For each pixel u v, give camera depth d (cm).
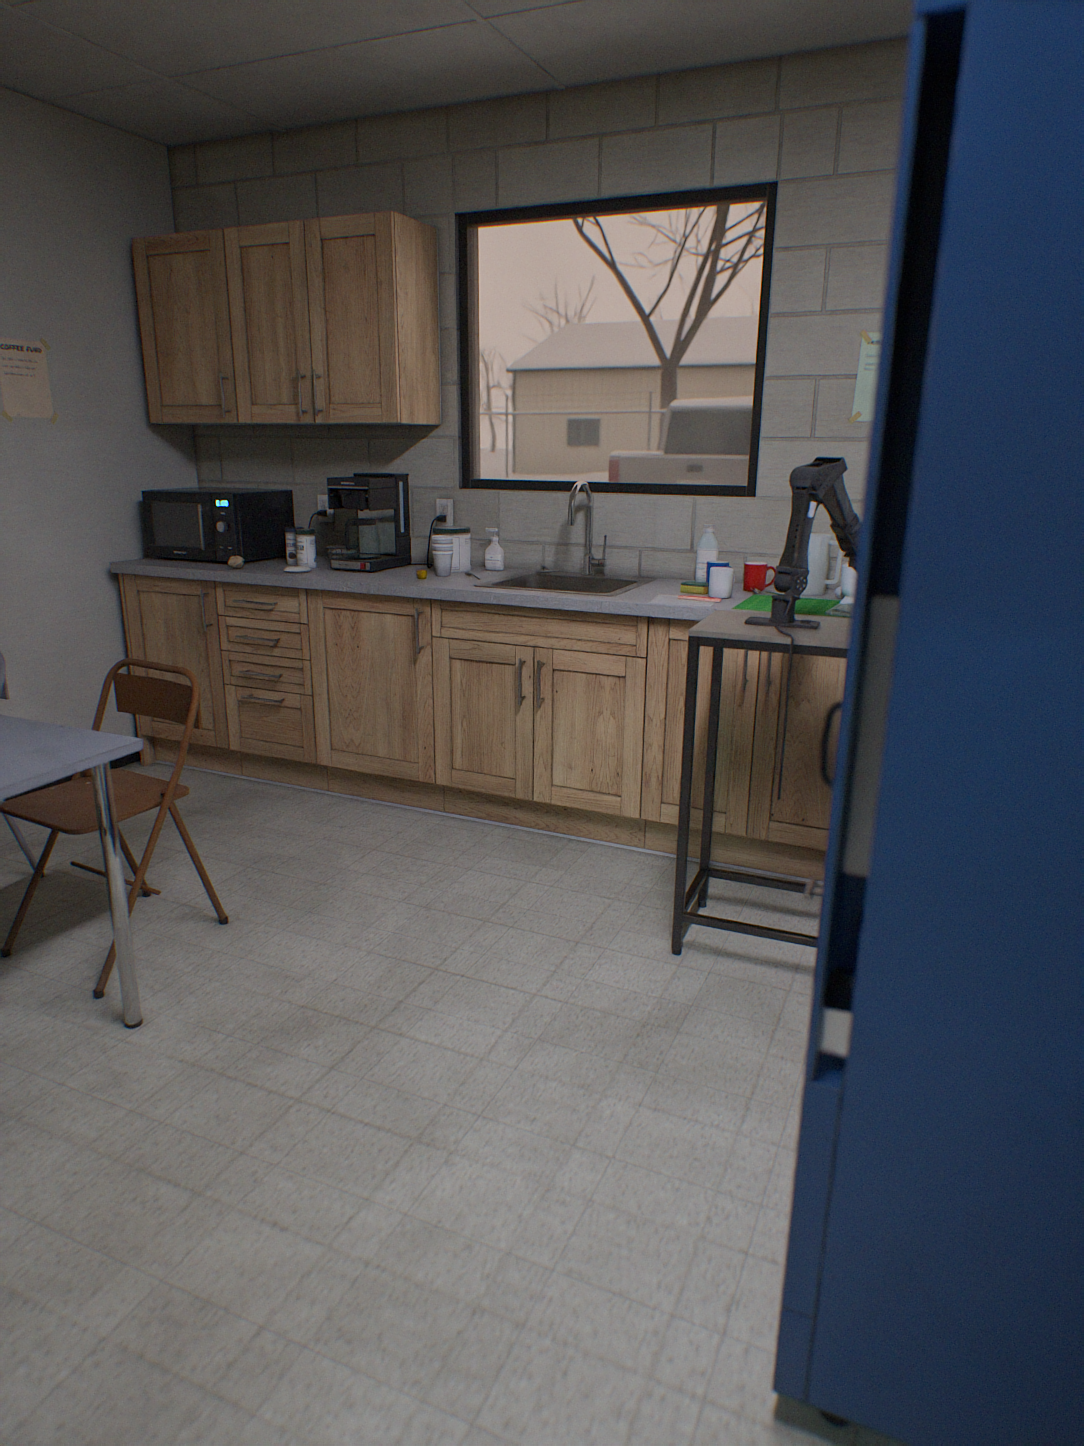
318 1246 173.5
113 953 252.0
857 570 106.6
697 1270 169.1
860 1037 120.9
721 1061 226.4
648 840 340.5
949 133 107.6
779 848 321.0
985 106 91.0
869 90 298.6
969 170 92.8
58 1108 208.8
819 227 314.1
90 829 243.8
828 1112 125.5
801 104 307.2
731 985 258.3
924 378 115.0
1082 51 87.0
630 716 323.9
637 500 363.0
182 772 420.3
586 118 335.1
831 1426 142.4
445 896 307.5
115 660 416.5
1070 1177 114.4
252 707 393.5
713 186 324.3
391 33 291.9
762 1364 151.9
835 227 312.2
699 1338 156.3
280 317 369.1
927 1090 119.1
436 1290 164.7
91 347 385.9
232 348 381.2
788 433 334.5
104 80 332.0
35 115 351.9
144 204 400.6
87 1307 161.0
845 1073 123.1
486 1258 171.3
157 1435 140.4
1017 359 95.2
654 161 329.6
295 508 428.5
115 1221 178.7
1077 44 87.0
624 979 260.7
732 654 304.6
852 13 275.9
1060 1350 120.7
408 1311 160.7
